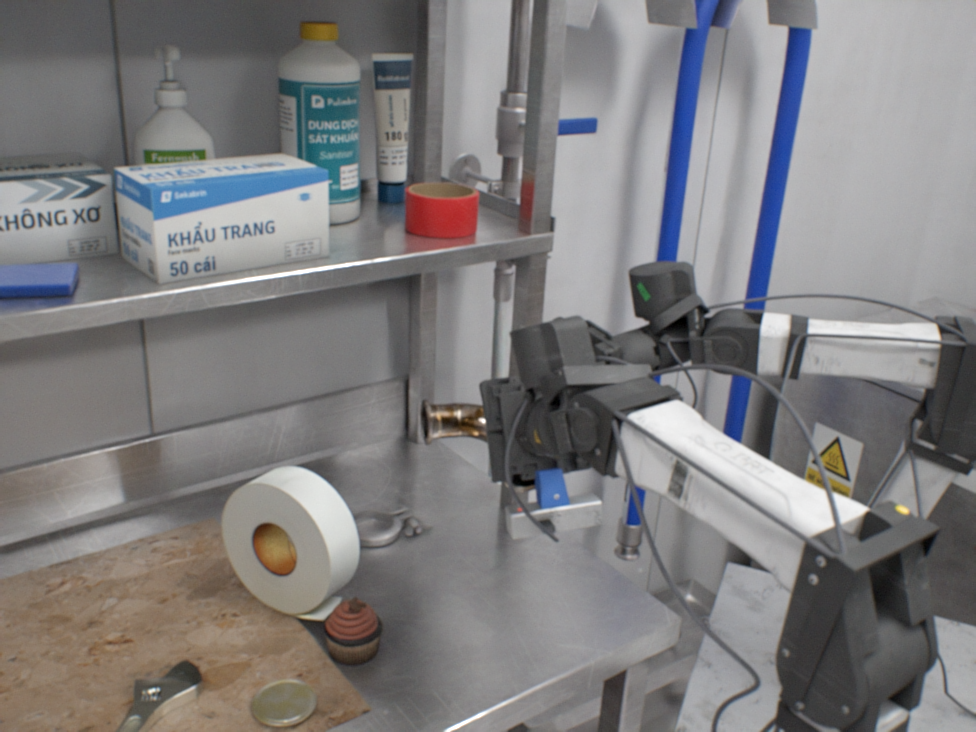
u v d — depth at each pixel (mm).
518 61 1282
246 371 1339
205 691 985
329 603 1116
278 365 1366
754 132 1804
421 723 962
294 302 1346
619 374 807
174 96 1038
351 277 1036
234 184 949
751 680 1164
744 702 1128
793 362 1037
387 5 1274
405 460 1458
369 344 1448
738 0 1456
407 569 1201
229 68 1179
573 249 1631
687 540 2152
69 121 1092
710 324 1078
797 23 1601
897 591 624
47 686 980
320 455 1442
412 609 1128
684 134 1525
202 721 947
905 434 1057
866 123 2005
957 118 2205
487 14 1370
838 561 573
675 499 715
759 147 1827
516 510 911
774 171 1708
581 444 769
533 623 1116
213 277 963
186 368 1284
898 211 2198
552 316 1657
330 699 984
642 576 2095
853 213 2092
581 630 1109
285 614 1105
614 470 753
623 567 2041
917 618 623
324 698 984
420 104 1314
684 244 1796
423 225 1136
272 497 1062
